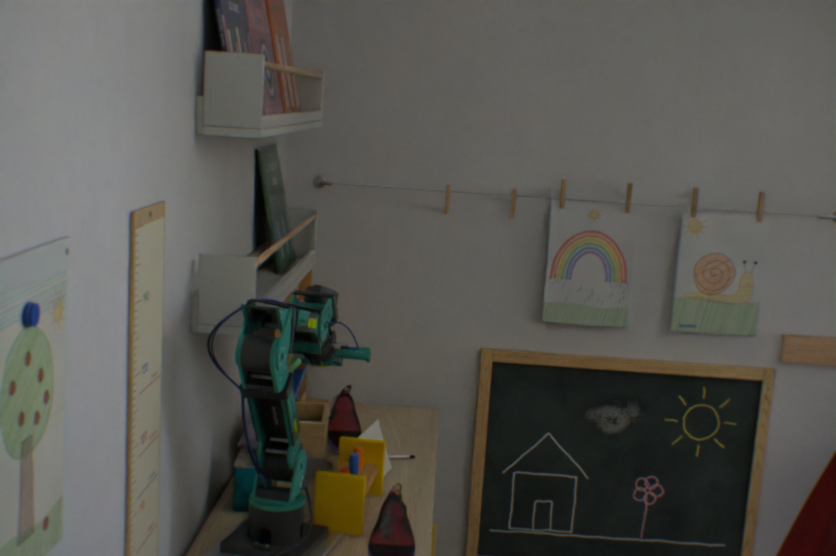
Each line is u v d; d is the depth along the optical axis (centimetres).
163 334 162.5
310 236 255.3
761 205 265.4
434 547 198.4
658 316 274.9
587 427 279.3
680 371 275.0
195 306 178.4
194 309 178.5
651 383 276.8
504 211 271.3
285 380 172.8
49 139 111.3
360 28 264.4
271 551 179.4
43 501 114.0
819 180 267.6
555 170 269.1
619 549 284.9
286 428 177.8
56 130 113.1
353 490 193.2
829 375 276.2
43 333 110.8
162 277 157.2
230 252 208.8
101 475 136.7
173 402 171.6
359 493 193.2
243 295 177.8
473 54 264.7
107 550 141.5
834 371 276.0
